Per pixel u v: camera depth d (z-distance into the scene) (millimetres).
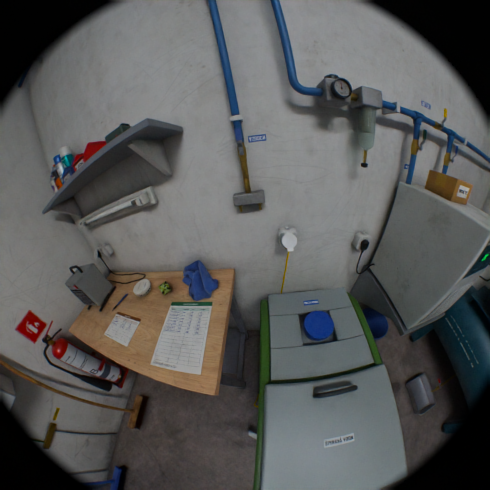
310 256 671
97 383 492
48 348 324
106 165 374
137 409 610
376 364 297
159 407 710
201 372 363
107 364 624
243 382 817
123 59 165
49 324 383
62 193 332
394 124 251
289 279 782
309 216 546
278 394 304
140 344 447
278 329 514
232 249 683
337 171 420
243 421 637
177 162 451
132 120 336
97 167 334
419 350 584
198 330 489
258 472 130
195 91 294
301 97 287
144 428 536
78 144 349
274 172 457
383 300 497
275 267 733
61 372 337
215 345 437
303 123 341
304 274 750
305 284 801
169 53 191
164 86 272
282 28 114
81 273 525
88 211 588
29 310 281
